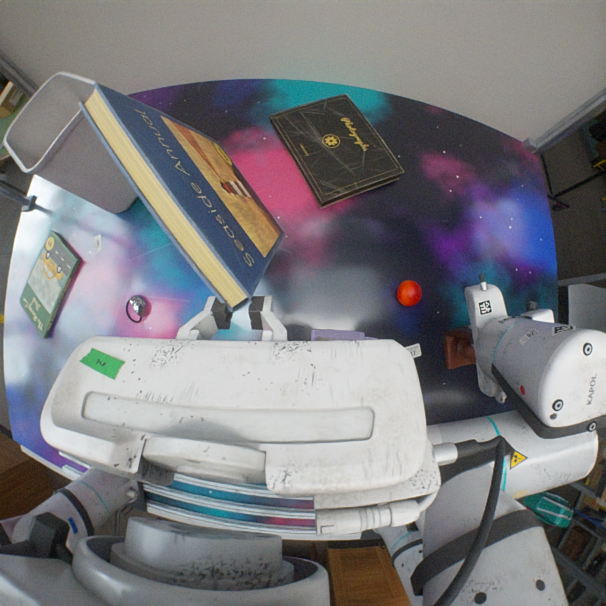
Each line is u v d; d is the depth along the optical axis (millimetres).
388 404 102
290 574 58
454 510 135
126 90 530
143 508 461
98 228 524
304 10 341
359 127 534
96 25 261
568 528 1273
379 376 112
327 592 51
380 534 445
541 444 154
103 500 348
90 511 300
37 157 329
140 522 54
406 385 108
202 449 73
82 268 516
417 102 589
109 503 359
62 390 87
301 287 540
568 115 401
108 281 518
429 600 86
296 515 491
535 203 591
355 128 533
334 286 543
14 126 236
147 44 380
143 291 522
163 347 118
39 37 201
